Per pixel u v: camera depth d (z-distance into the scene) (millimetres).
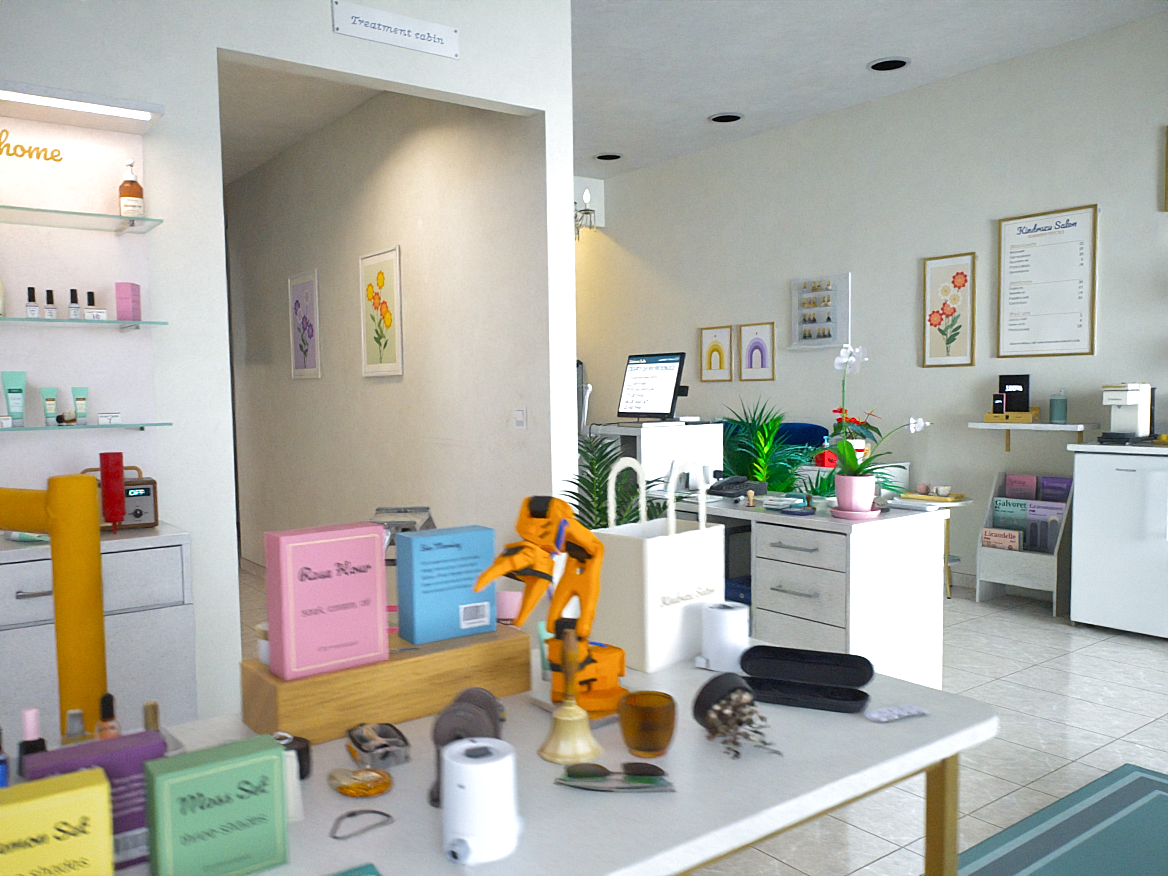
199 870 891
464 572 1445
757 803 1060
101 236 2559
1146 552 4323
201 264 2727
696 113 6184
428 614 1414
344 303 4926
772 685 1436
